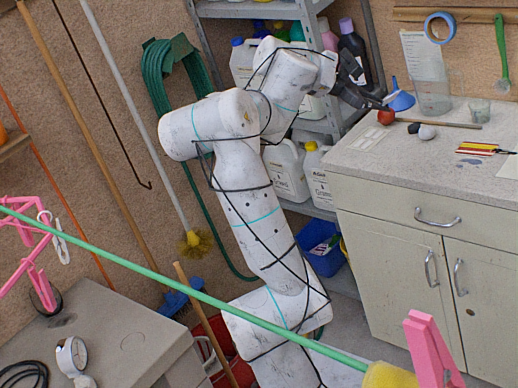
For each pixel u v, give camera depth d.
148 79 2.270
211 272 2.747
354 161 2.111
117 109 2.272
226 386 2.523
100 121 2.233
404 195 2.012
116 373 1.875
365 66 2.332
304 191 2.680
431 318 0.288
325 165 2.165
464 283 2.074
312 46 2.105
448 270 2.096
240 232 1.295
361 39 2.294
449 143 2.037
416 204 2.001
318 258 2.862
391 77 2.383
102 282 2.365
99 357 1.948
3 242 2.068
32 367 2.000
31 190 2.102
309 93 1.741
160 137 1.310
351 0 2.294
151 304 2.548
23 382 1.959
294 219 3.069
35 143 2.081
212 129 1.259
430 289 2.199
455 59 2.165
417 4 2.134
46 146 2.110
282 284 1.312
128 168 2.351
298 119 2.385
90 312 2.127
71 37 2.037
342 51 1.781
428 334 0.289
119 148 2.308
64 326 2.110
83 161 2.216
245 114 1.259
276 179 2.709
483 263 1.964
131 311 2.071
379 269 2.316
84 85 2.164
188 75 2.425
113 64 2.148
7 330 2.135
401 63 2.317
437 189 1.903
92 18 2.066
